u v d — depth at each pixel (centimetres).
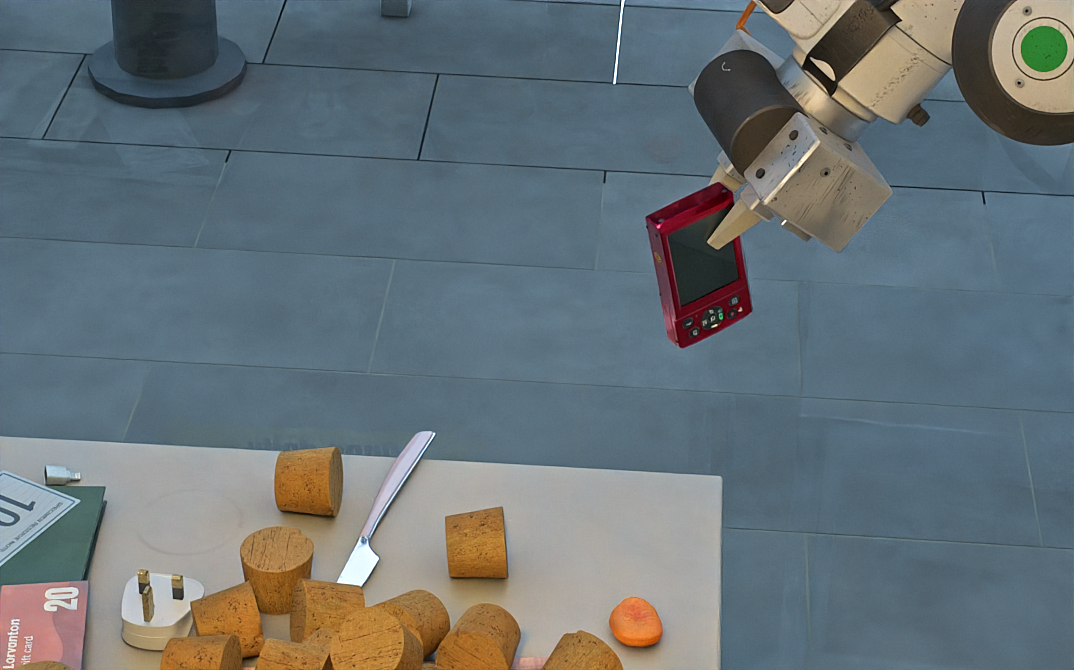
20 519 161.5
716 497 168.5
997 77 125.0
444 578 160.0
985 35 125.1
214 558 160.9
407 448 170.9
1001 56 124.6
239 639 150.2
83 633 152.1
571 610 157.7
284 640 154.3
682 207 140.8
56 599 154.7
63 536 160.2
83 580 158.4
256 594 155.7
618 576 160.8
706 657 154.4
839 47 135.3
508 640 149.3
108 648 153.1
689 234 141.0
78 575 156.9
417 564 161.1
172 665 146.0
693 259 142.1
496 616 150.2
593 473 170.3
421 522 164.9
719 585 160.5
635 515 166.4
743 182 143.5
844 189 135.7
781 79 138.9
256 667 141.2
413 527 164.4
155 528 163.4
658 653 154.5
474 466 170.5
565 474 170.1
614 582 160.3
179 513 164.8
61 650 150.7
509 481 169.2
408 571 160.5
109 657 152.4
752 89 137.3
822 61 135.9
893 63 135.3
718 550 163.6
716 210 141.0
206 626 149.8
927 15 134.7
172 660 146.1
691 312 143.8
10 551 158.7
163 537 162.6
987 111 126.8
